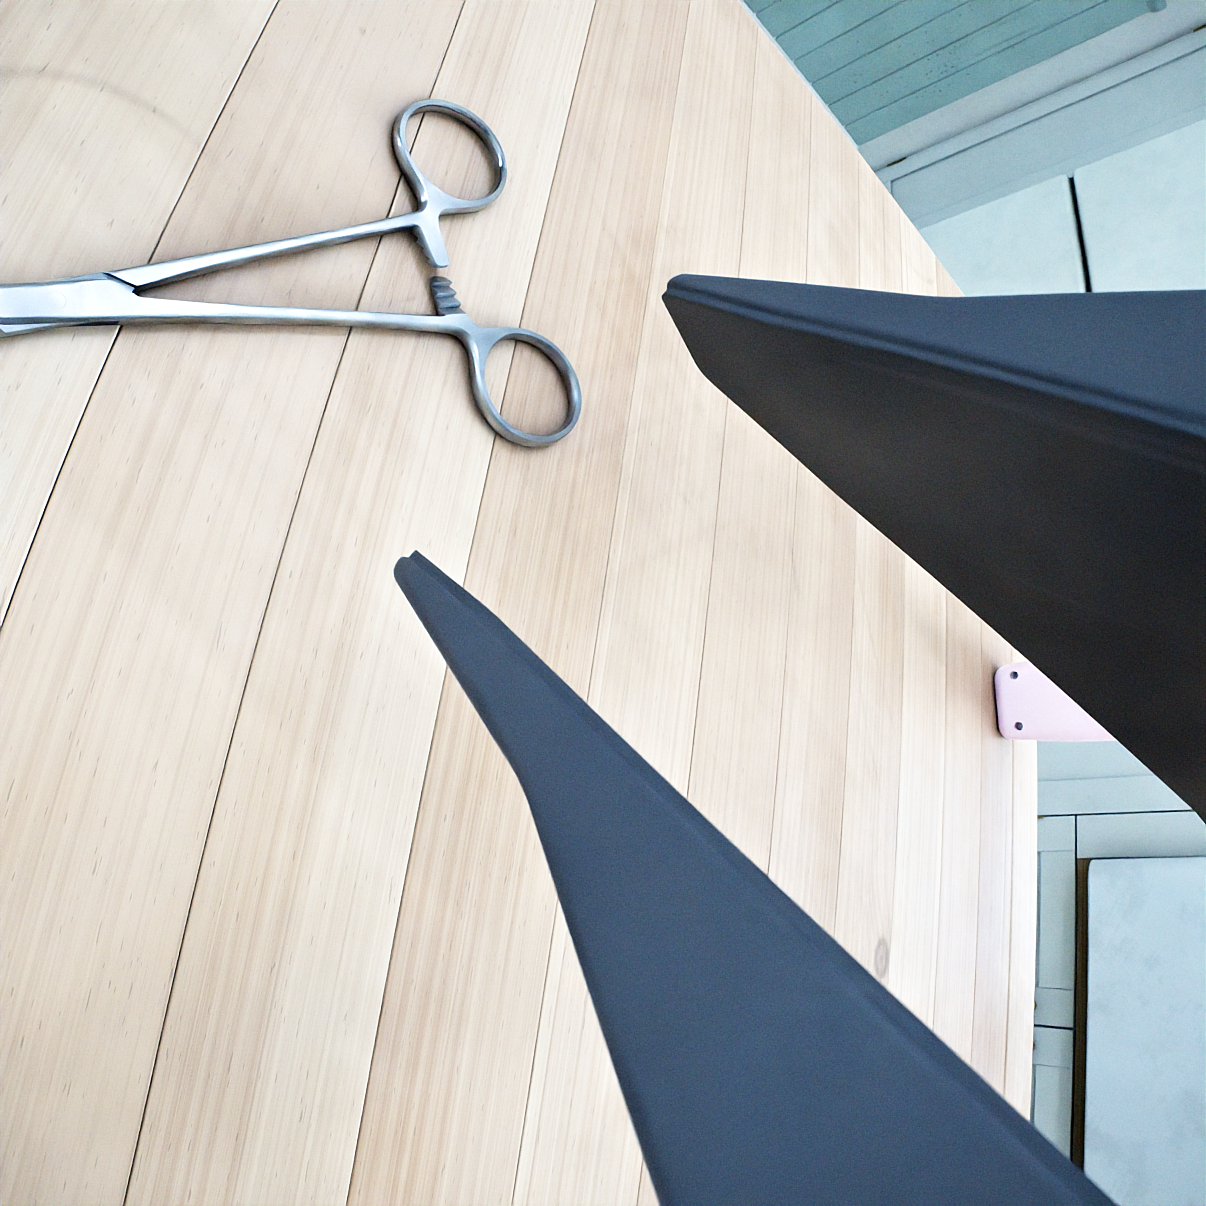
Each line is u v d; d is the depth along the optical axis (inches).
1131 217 73.82
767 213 13.72
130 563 6.06
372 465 7.69
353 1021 6.71
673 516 10.66
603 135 10.90
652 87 11.93
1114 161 76.86
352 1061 6.64
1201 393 2.10
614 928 2.05
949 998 14.26
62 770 5.51
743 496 11.83
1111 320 2.35
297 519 7.09
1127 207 74.42
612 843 2.18
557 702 2.49
